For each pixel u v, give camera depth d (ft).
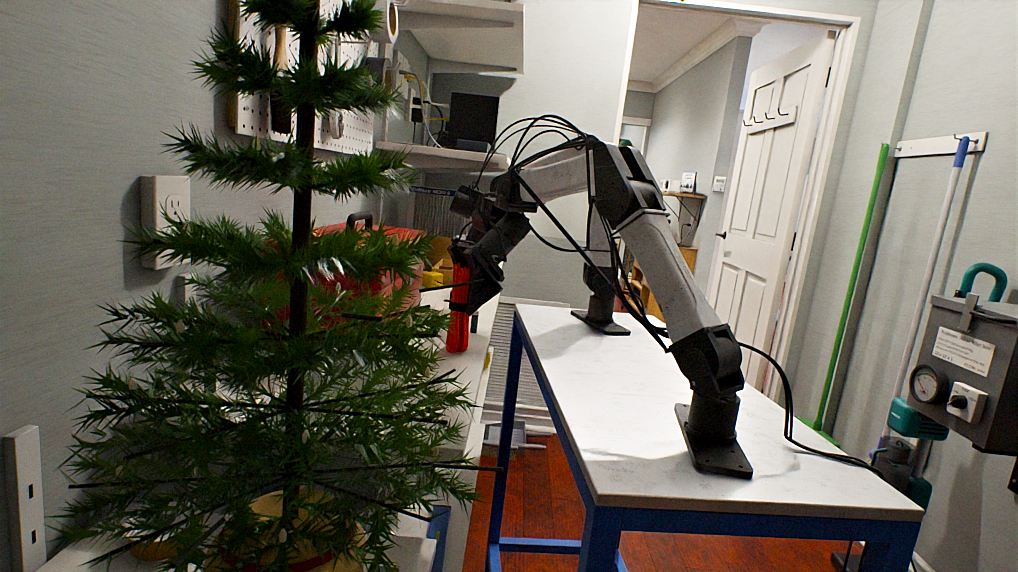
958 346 4.397
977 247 5.622
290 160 1.096
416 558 2.047
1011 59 5.471
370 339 1.272
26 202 1.651
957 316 4.442
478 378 2.963
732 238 10.923
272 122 2.887
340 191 1.214
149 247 1.161
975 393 4.107
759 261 9.475
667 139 20.097
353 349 1.182
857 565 5.967
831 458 2.445
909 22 6.855
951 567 5.492
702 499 1.990
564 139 8.014
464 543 3.762
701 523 2.015
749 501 2.011
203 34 2.422
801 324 8.422
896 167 6.995
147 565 1.864
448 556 3.616
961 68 6.105
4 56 1.531
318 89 1.174
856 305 7.373
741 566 5.999
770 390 8.794
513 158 3.413
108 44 1.895
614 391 2.976
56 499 1.896
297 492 1.522
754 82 10.746
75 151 1.809
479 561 5.613
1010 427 4.026
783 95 9.411
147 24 2.072
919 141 6.579
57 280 1.796
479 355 3.354
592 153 2.792
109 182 1.973
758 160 10.118
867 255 7.244
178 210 2.274
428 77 7.399
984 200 5.602
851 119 7.844
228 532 1.468
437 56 7.194
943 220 5.869
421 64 7.021
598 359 3.517
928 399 4.567
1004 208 5.358
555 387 2.936
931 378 4.561
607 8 7.665
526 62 7.830
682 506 1.988
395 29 4.596
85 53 1.803
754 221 9.911
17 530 1.718
